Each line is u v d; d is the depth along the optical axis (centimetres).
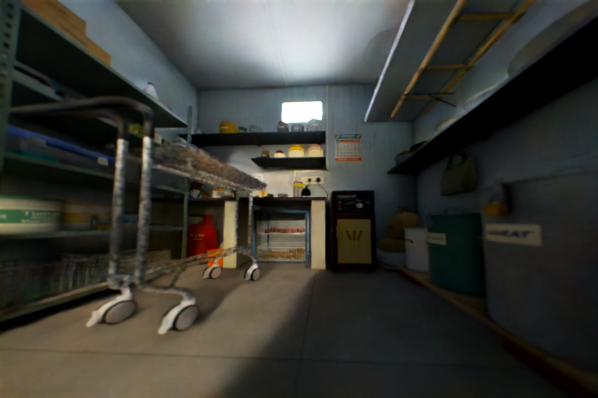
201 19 137.9
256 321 67.8
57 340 57.1
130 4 128.4
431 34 105.1
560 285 40.6
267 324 65.9
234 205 147.8
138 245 58.7
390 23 140.9
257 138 186.6
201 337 58.5
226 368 46.1
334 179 196.3
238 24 141.5
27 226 70.2
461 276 76.4
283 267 147.8
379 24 141.6
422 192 178.6
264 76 192.2
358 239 135.4
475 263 74.2
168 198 147.3
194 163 83.9
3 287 63.1
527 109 82.4
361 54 167.0
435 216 86.3
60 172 79.9
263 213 197.6
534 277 44.3
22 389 40.4
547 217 42.6
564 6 72.9
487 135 107.4
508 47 95.0
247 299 87.1
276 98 205.7
